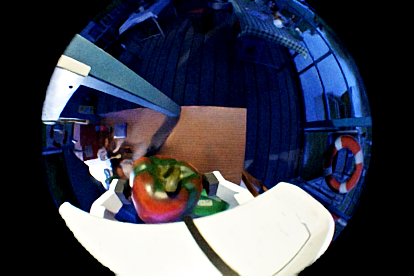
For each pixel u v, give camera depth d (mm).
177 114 361
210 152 392
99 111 1373
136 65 1278
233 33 1103
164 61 1243
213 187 81
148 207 53
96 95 1383
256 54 1146
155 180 65
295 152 1156
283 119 1159
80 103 1017
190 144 396
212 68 1202
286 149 1168
